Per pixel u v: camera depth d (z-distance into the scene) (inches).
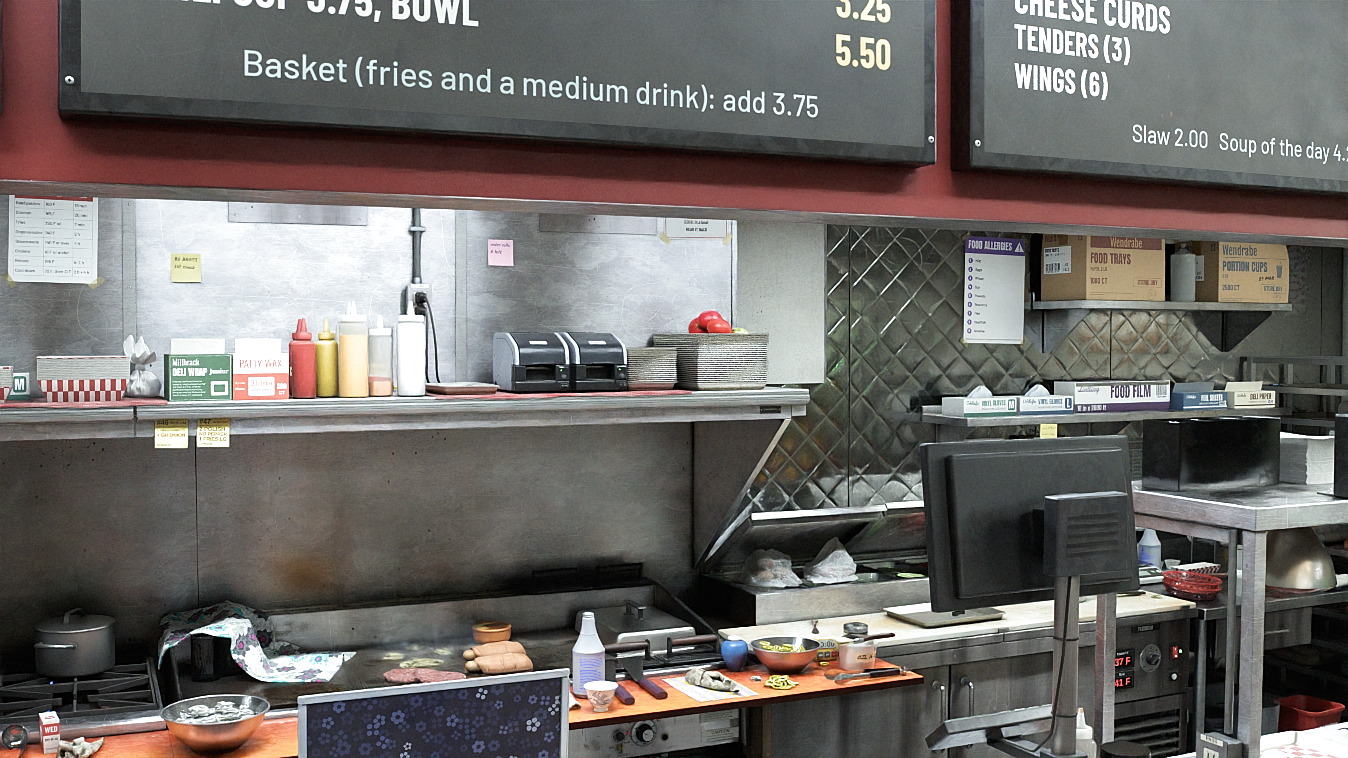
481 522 164.67
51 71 48.75
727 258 164.68
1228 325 215.01
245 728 114.12
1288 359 209.39
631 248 159.34
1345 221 77.53
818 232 183.29
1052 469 82.41
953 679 159.71
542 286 154.87
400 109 52.54
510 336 142.41
